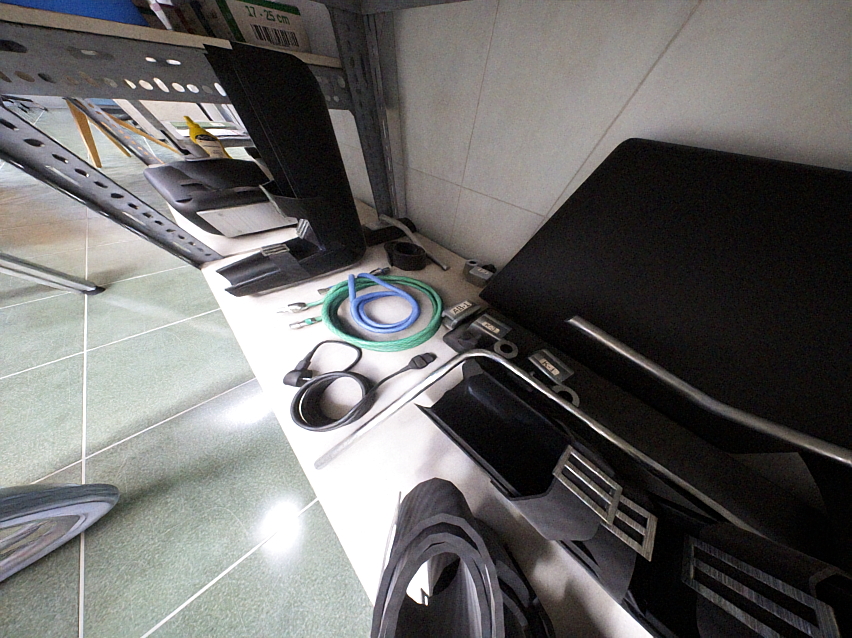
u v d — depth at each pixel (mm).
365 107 390
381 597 109
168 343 516
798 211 162
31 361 461
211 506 331
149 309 582
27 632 248
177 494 337
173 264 718
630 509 140
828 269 163
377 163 488
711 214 189
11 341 489
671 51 180
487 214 437
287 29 307
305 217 305
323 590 285
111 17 235
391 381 297
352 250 414
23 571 277
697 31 167
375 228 527
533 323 344
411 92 372
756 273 185
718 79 174
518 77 260
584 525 124
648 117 212
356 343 294
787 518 194
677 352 240
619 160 214
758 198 171
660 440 232
